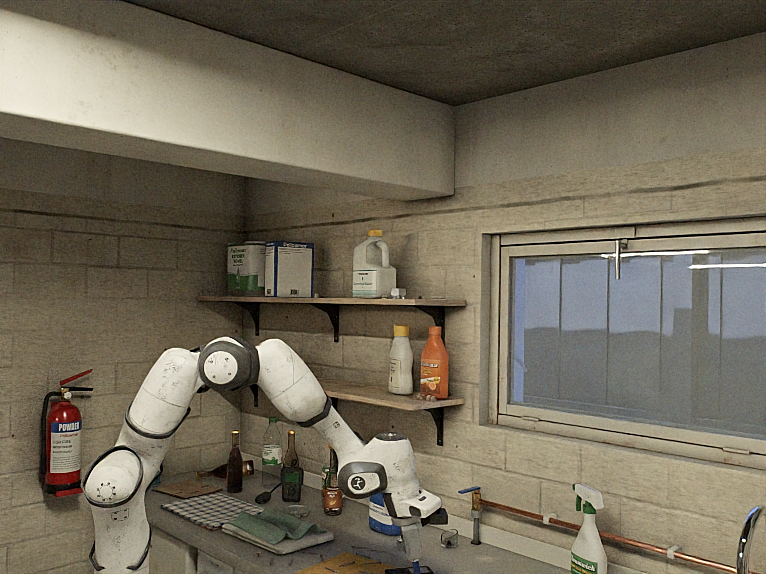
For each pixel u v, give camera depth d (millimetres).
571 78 1979
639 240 1877
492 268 2217
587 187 1936
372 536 2182
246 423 3108
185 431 2949
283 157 1798
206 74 1643
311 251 2674
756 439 1662
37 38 1382
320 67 1882
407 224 2426
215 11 1560
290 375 1517
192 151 1667
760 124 1622
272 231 2998
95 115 1462
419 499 1551
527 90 2084
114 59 1490
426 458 2340
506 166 2132
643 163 1822
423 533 2219
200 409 2997
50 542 2571
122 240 2757
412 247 2406
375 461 1549
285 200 2936
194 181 2974
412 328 2398
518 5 1501
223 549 2051
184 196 2942
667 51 1757
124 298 2763
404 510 1547
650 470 1791
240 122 1708
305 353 2817
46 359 2559
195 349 1579
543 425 2077
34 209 2529
